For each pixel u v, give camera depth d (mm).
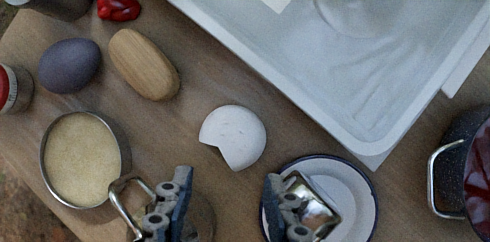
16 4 315
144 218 206
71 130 393
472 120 321
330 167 373
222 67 394
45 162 397
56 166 396
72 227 420
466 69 302
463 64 302
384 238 381
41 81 366
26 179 426
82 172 394
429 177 314
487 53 361
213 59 395
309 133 386
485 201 332
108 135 387
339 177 377
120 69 351
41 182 423
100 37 408
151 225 200
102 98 410
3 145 428
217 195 399
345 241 379
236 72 392
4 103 369
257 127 357
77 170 396
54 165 396
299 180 330
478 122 305
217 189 399
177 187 245
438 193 367
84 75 372
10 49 423
